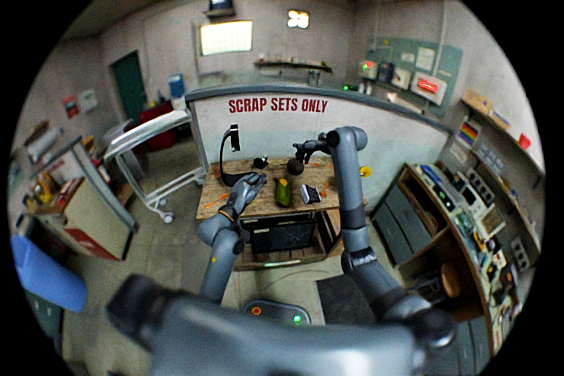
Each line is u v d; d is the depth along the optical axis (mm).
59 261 533
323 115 716
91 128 1341
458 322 322
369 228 1441
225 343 92
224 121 677
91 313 530
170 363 66
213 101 593
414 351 77
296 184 727
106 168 1898
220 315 117
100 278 820
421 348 75
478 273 313
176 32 1278
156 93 1991
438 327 86
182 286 1003
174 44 1436
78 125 1015
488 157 426
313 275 1141
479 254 371
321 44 1828
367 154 932
